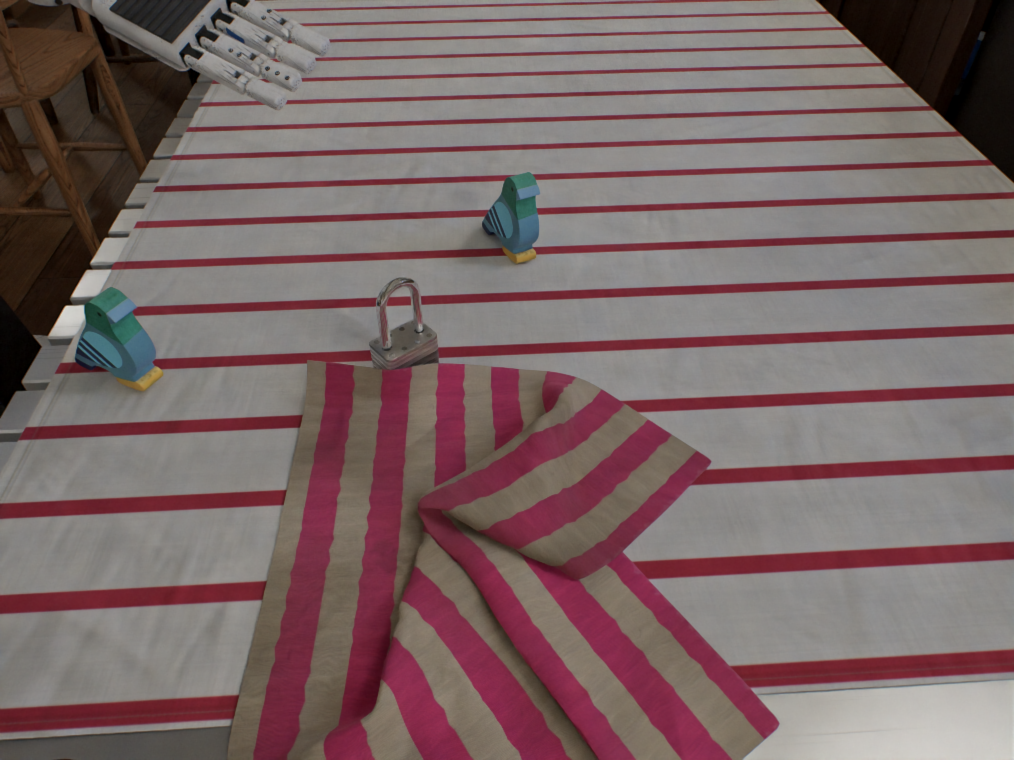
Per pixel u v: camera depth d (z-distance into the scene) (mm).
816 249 631
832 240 641
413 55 941
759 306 576
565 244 638
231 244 639
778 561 414
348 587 402
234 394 509
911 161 740
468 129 793
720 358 534
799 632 384
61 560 416
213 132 790
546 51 949
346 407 496
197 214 674
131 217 672
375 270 611
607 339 549
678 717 353
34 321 1741
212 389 513
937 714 355
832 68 908
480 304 579
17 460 468
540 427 448
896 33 1369
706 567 411
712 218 666
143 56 2450
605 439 477
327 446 474
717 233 649
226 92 862
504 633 382
